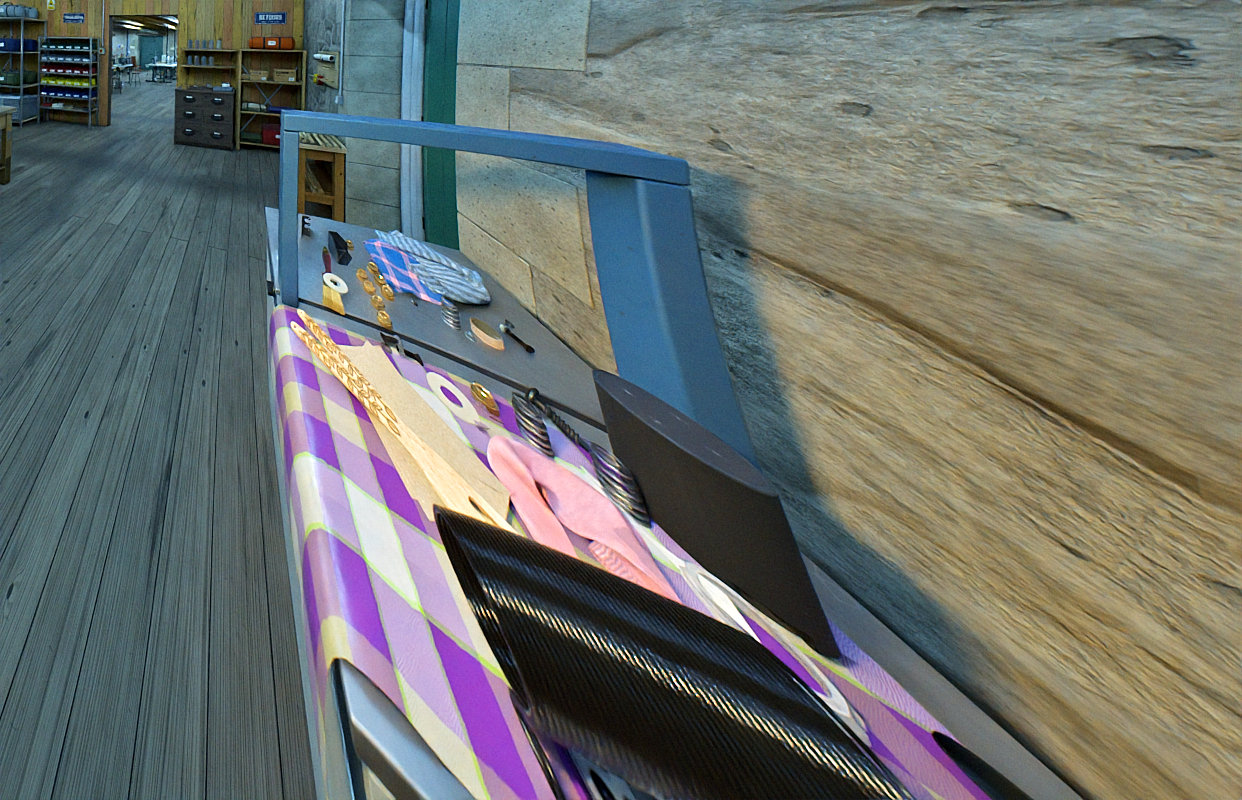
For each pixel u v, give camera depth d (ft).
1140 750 1.761
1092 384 1.627
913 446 1.869
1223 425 1.538
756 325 2.090
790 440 2.103
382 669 1.364
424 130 2.210
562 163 2.030
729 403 1.947
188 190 9.485
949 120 1.704
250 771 2.718
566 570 1.444
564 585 1.411
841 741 1.346
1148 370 1.576
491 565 1.405
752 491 1.673
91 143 13.788
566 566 1.447
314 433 1.803
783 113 1.945
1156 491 1.612
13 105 16.551
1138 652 1.707
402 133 2.248
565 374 2.363
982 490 1.797
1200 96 1.499
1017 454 1.734
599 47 2.514
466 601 1.514
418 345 2.349
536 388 2.238
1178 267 1.529
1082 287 1.606
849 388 1.939
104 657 2.937
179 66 15.348
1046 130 1.611
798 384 2.038
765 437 2.164
